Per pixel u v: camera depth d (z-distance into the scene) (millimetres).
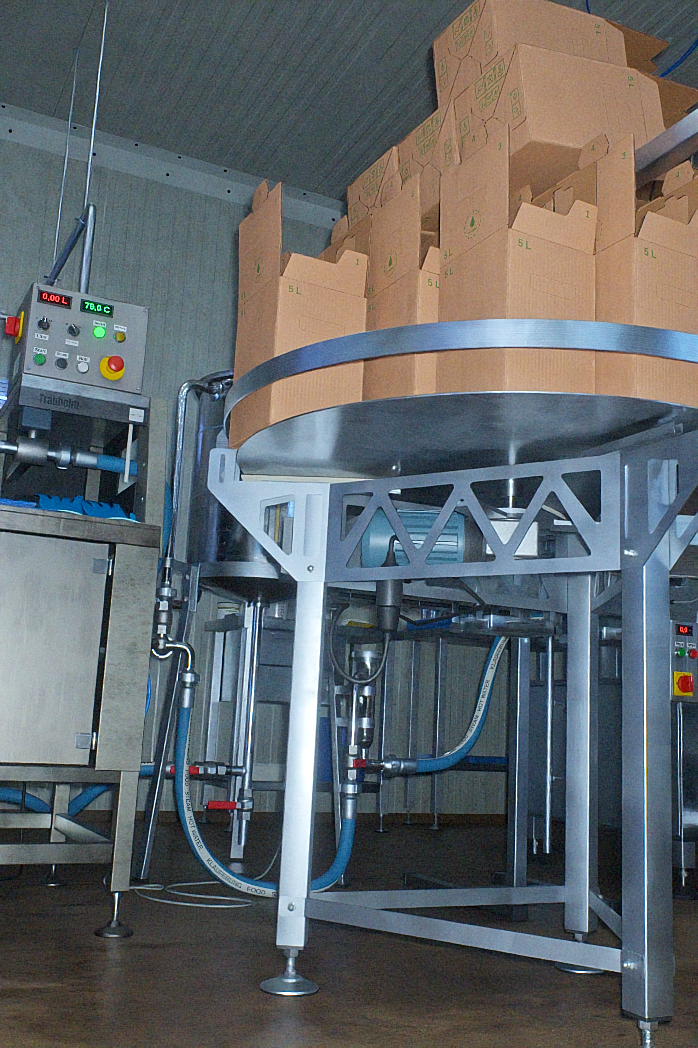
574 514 1626
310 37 4067
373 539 1883
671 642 2854
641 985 1423
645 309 1491
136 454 4647
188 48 4151
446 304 1619
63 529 2190
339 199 5210
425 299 1640
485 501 2108
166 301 4822
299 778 1805
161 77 4329
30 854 2073
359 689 2904
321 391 1698
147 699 2393
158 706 4520
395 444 1717
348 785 2831
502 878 3075
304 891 1768
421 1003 1716
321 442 1727
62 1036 1448
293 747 1816
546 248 1523
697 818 3047
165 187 4909
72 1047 1402
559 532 2175
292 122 4602
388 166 1963
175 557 4655
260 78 4317
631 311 1487
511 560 1671
